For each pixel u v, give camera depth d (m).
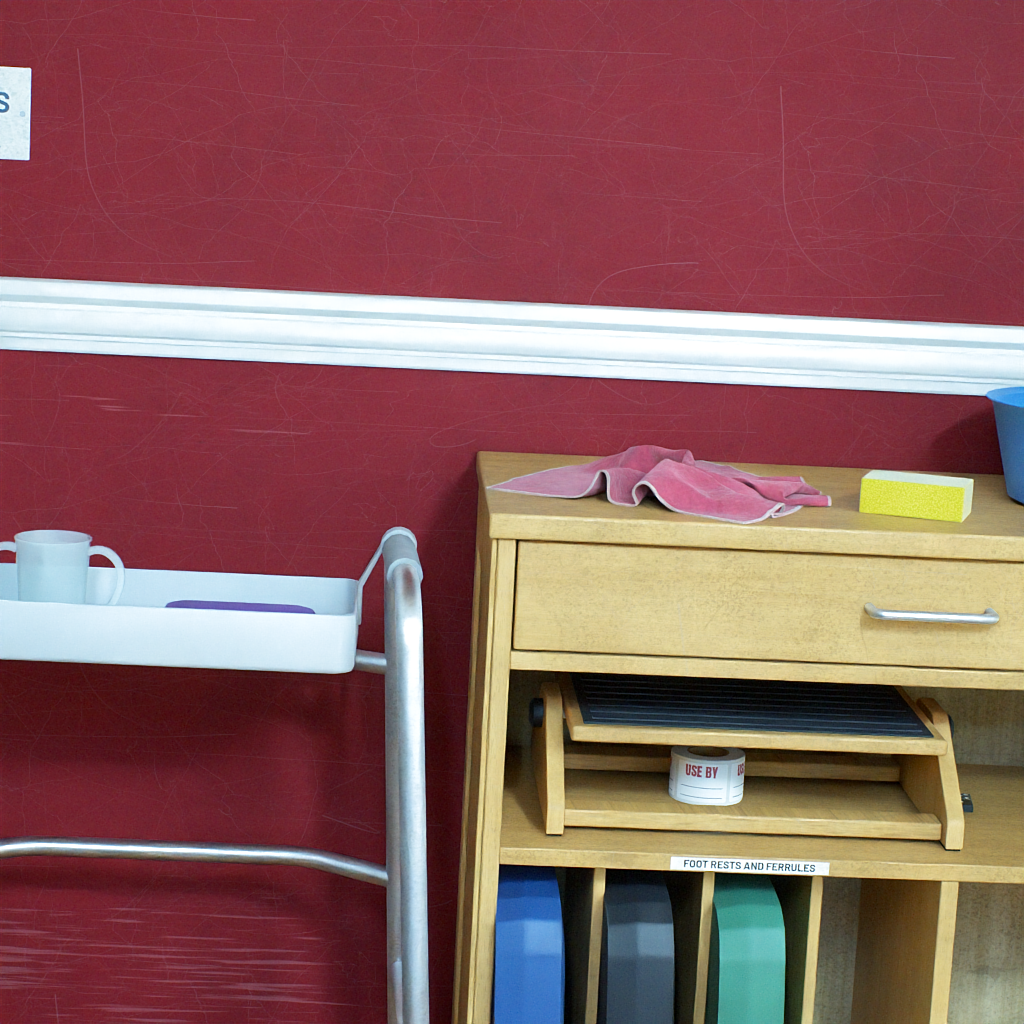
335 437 2.868
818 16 2.812
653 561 2.488
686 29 2.809
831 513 2.565
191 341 2.830
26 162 2.802
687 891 2.714
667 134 2.827
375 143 2.815
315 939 2.967
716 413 2.882
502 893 2.572
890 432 2.895
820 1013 2.996
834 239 2.855
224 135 2.807
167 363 2.846
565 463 2.810
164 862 2.943
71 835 2.933
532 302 2.852
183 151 2.808
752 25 2.811
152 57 2.789
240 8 2.784
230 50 2.791
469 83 2.808
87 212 2.814
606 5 2.801
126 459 2.862
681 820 2.598
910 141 2.840
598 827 2.618
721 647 2.506
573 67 2.810
